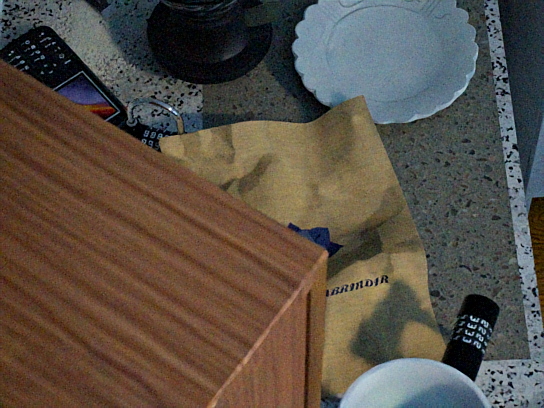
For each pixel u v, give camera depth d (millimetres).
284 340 711
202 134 1129
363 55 1197
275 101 1189
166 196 707
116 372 660
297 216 1128
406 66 1190
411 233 1094
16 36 1234
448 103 1153
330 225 1125
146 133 1147
